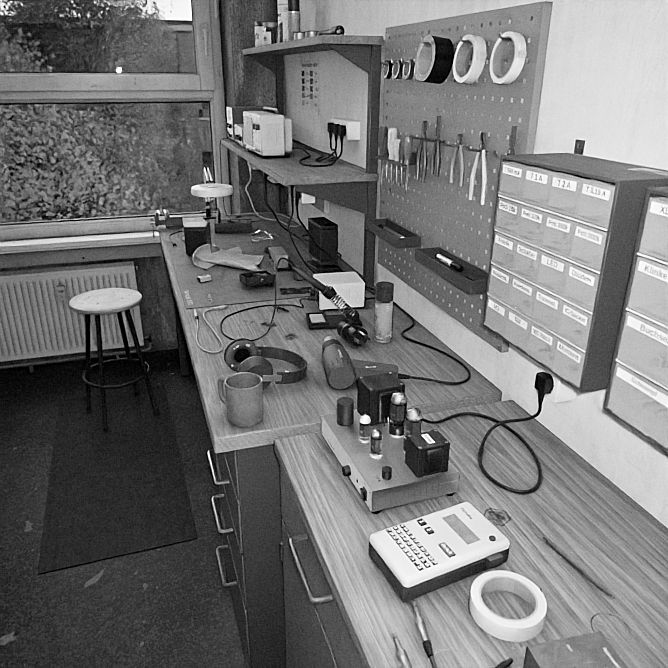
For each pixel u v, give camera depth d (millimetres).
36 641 1884
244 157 2589
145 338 3711
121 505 2472
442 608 885
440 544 933
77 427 3014
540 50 1208
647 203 831
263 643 1587
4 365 3522
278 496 1427
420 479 1084
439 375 1569
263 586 1515
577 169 973
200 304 2038
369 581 932
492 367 1546
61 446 2861
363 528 1040
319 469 1195
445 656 812
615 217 895
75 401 3253
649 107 994
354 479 1134
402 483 1074
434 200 1693
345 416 1237
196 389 3390
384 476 1081
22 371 3586
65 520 2386
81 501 2494
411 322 1904
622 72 1039
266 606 1543
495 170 1433
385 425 1250
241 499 1399
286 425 1344
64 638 1894
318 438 1296
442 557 912
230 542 1727
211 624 1945
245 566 1474
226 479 1624
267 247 2641
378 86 1976
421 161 1741
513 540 1015
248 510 1416
